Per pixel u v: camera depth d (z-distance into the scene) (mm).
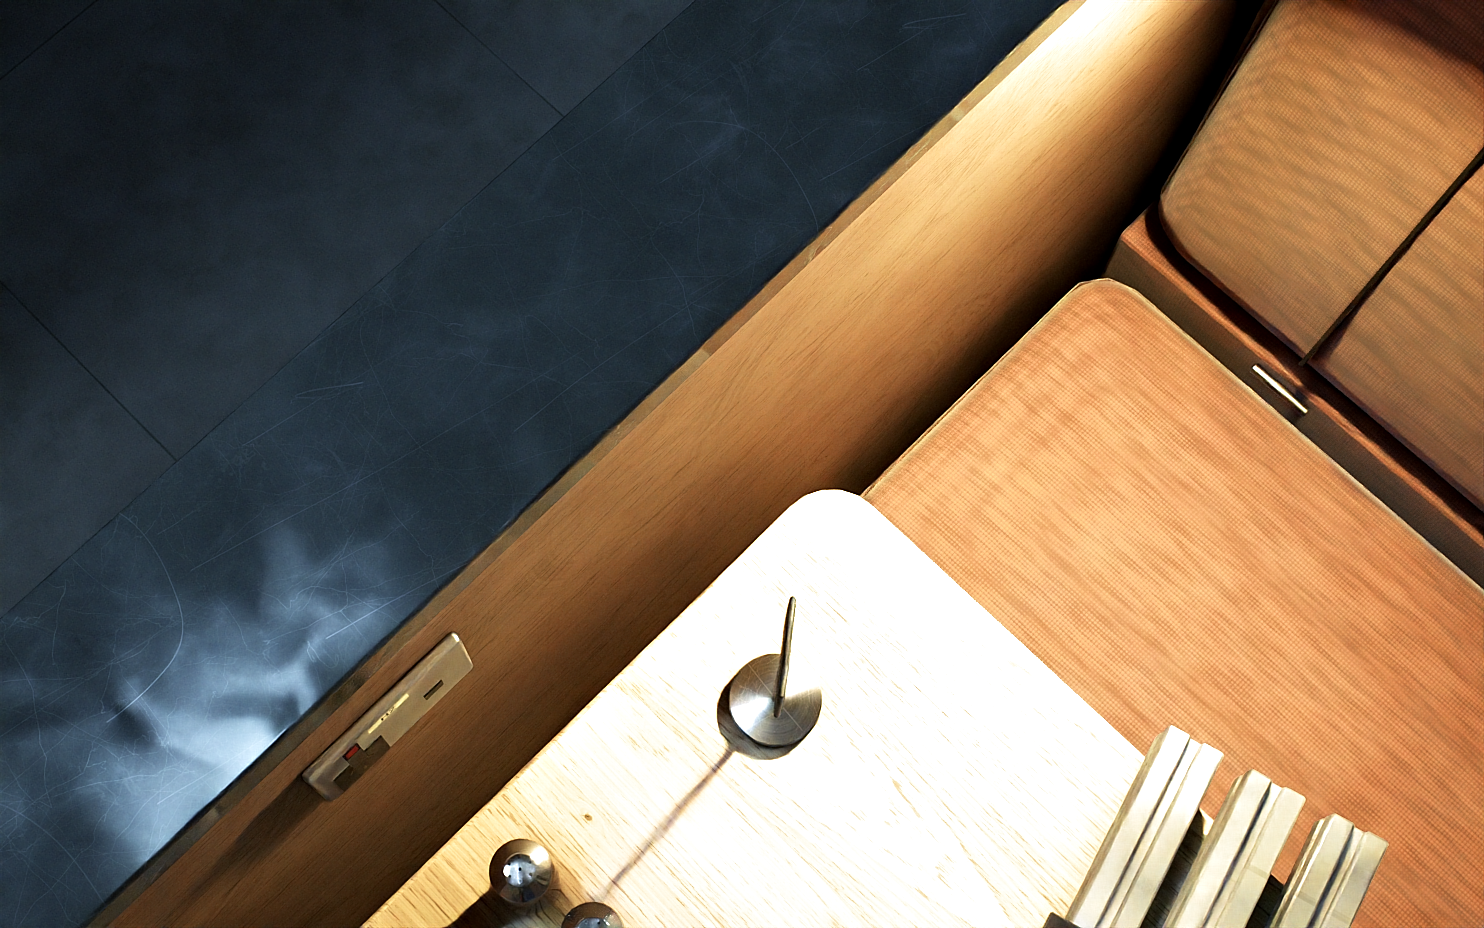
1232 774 1589
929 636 1342
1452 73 1321
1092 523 1647
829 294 1194
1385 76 1368
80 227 2240
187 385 2185
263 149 2269
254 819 1065
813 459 1538
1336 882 1261
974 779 1314
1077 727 1324
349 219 2243
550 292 971
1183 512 1651
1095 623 1624
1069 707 1328
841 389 1425
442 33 2312
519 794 1311
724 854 1299
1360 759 1590
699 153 993
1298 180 1502
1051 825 1305
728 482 1362
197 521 937
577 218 983
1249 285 1633
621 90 1004
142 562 931
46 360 2193
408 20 2317
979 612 1347
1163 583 1632
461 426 951
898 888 1293
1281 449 1677
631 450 1106
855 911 1289
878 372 1484
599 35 2311
